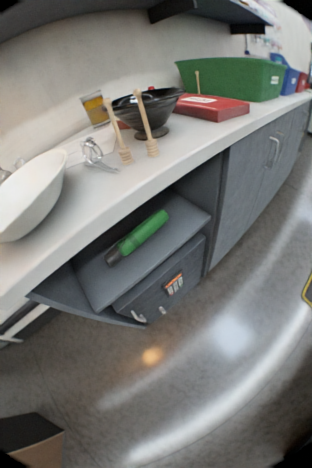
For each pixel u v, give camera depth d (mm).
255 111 326
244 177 453
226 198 447
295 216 1065
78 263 531
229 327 786
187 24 373
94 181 246
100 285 465
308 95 539
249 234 1097
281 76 338
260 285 871
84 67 364
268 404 432
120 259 477
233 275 961
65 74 348
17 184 253
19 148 411
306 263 835
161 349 803
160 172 222
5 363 818
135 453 388
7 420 325
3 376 737
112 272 483
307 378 426
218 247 707
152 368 743
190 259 608
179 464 302
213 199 464
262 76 291
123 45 365
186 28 389
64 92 390
